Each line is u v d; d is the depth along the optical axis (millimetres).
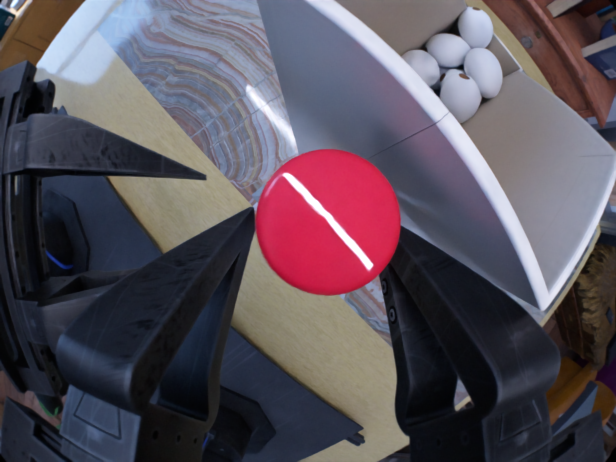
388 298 83
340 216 51
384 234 52
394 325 77
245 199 357
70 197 332
